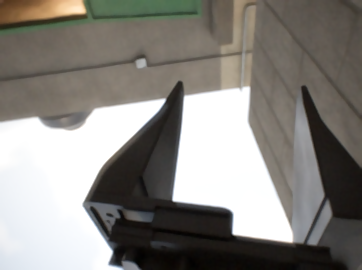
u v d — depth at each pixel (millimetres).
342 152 120
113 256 114
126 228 113
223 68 2972
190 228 104
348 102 737
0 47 2553
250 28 2704
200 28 2646
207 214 108
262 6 1254
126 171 124
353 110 719
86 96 3012
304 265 98
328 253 100
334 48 761
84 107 3106
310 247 102
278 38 1129
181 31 2645
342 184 110
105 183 120
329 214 104
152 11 2326
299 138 150
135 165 126
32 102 2986
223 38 2524
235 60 2923
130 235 111
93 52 2685
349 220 101
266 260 95
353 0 658
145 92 3064
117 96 3057
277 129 1297
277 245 104
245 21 2624
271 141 1409
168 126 149
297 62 993
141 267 110
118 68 2830
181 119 172
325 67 819
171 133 156
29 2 4729
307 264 98
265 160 1559
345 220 102
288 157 1214
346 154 120
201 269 107
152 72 2906
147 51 2742
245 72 3038
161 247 104
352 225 103
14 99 2936
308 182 130
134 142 136
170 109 151
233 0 2308
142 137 137
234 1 2514
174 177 172
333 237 111
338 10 720
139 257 109
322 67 838
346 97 743
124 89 3007
